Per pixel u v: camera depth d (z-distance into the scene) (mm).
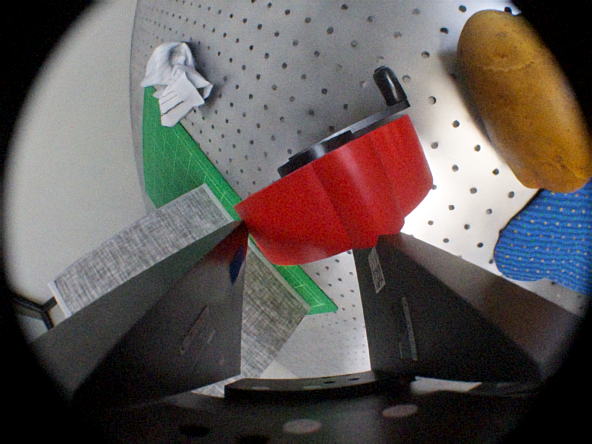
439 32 85
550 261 94
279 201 76
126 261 209
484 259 146
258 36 154
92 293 163
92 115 307
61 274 142
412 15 87
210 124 256
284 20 134
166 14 182
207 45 186
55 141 248
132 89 345
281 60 159
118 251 206
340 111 161
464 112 107
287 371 807
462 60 68
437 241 169
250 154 244
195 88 208
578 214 67
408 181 73
